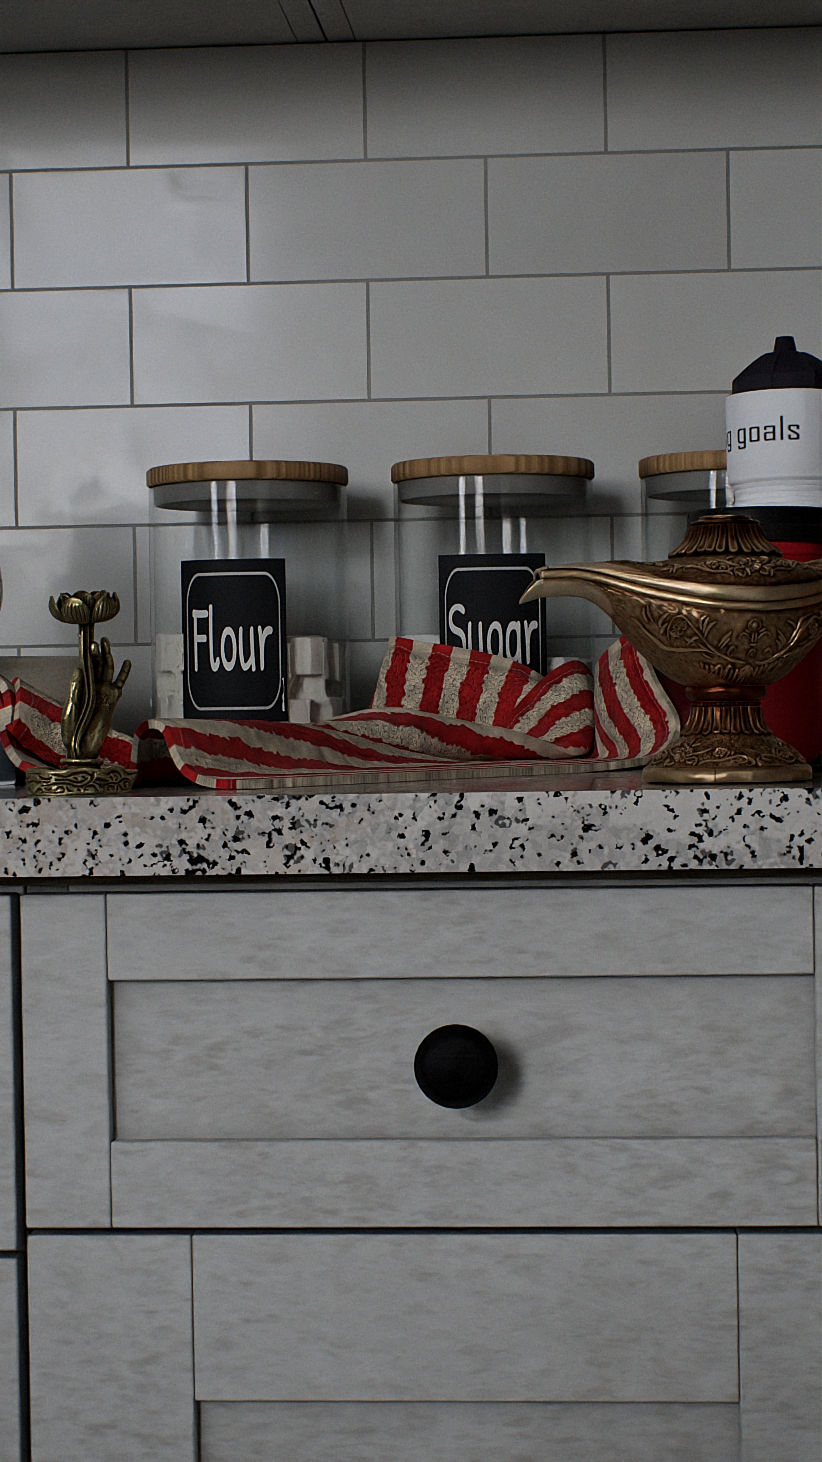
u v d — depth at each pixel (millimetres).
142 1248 1154
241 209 1751
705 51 1728
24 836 1127
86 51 1757
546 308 1738
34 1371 1158
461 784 1226
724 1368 1137
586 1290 1140
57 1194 1156
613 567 1179
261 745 1292
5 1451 1159
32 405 1763
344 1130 1155
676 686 1498
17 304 1763
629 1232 1142
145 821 1123
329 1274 1148
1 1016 1157
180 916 1151
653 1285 1138
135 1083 1161
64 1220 1156
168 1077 1160
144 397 1757
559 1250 1141
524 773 1355
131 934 1153
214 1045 1158
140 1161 1154
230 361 1753
